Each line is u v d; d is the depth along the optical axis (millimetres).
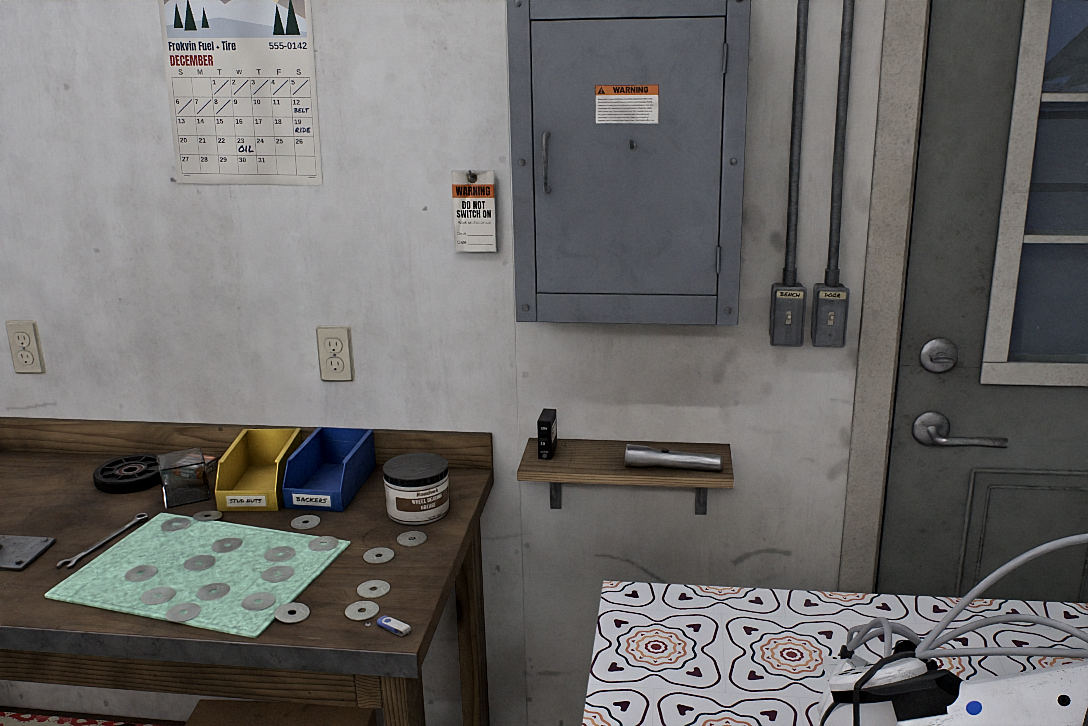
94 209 1901
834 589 1959
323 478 1911
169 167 1856
